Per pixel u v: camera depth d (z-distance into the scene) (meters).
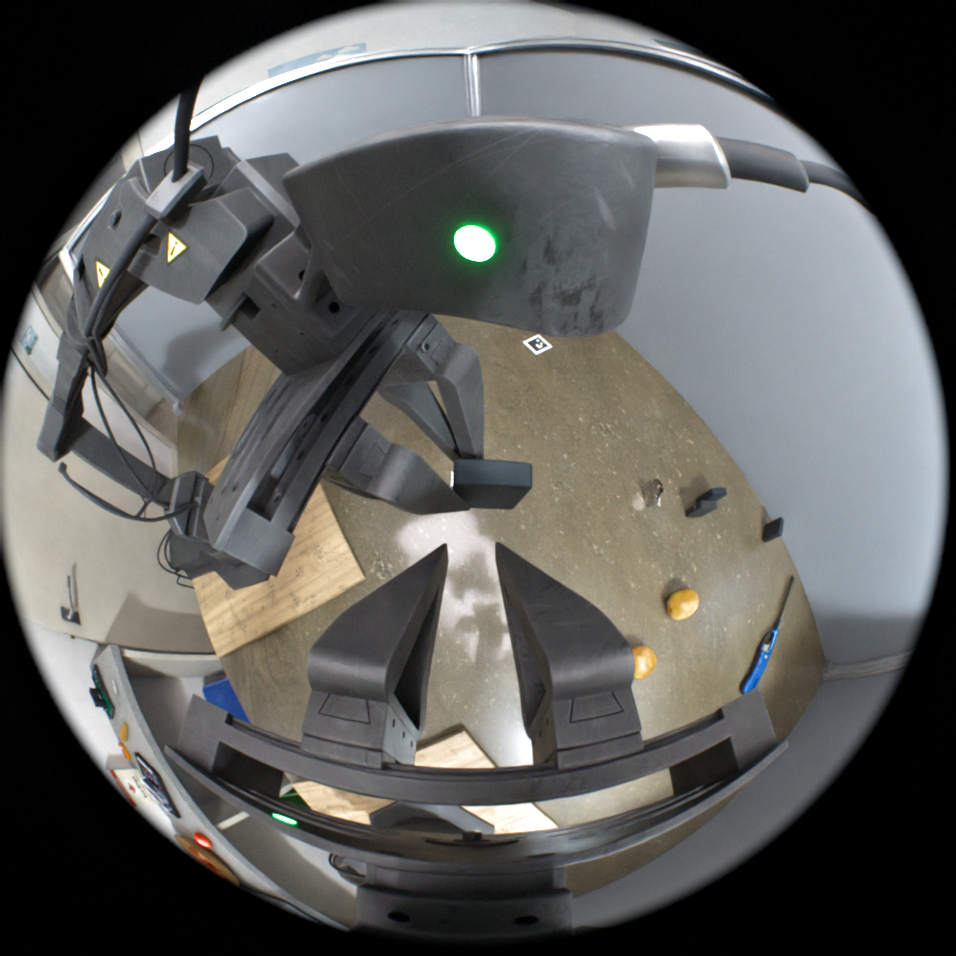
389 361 0.109
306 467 0.091
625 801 0.275
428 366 0.122
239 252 0.051
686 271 0.396
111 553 0.577
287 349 0.084
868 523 0.197
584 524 0.490
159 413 1.775
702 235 0.316
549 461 0.535
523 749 0.351
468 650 0.423
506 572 0.107
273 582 0.449
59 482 0.337
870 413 0.162
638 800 0.270
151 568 0.804
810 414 0.297
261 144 0.272
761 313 0.307
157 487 0.281
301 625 0.437
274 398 0.099
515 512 0.504
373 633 0.069
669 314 0.494
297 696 0.385
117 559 0.603
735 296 0.337
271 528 0.083
